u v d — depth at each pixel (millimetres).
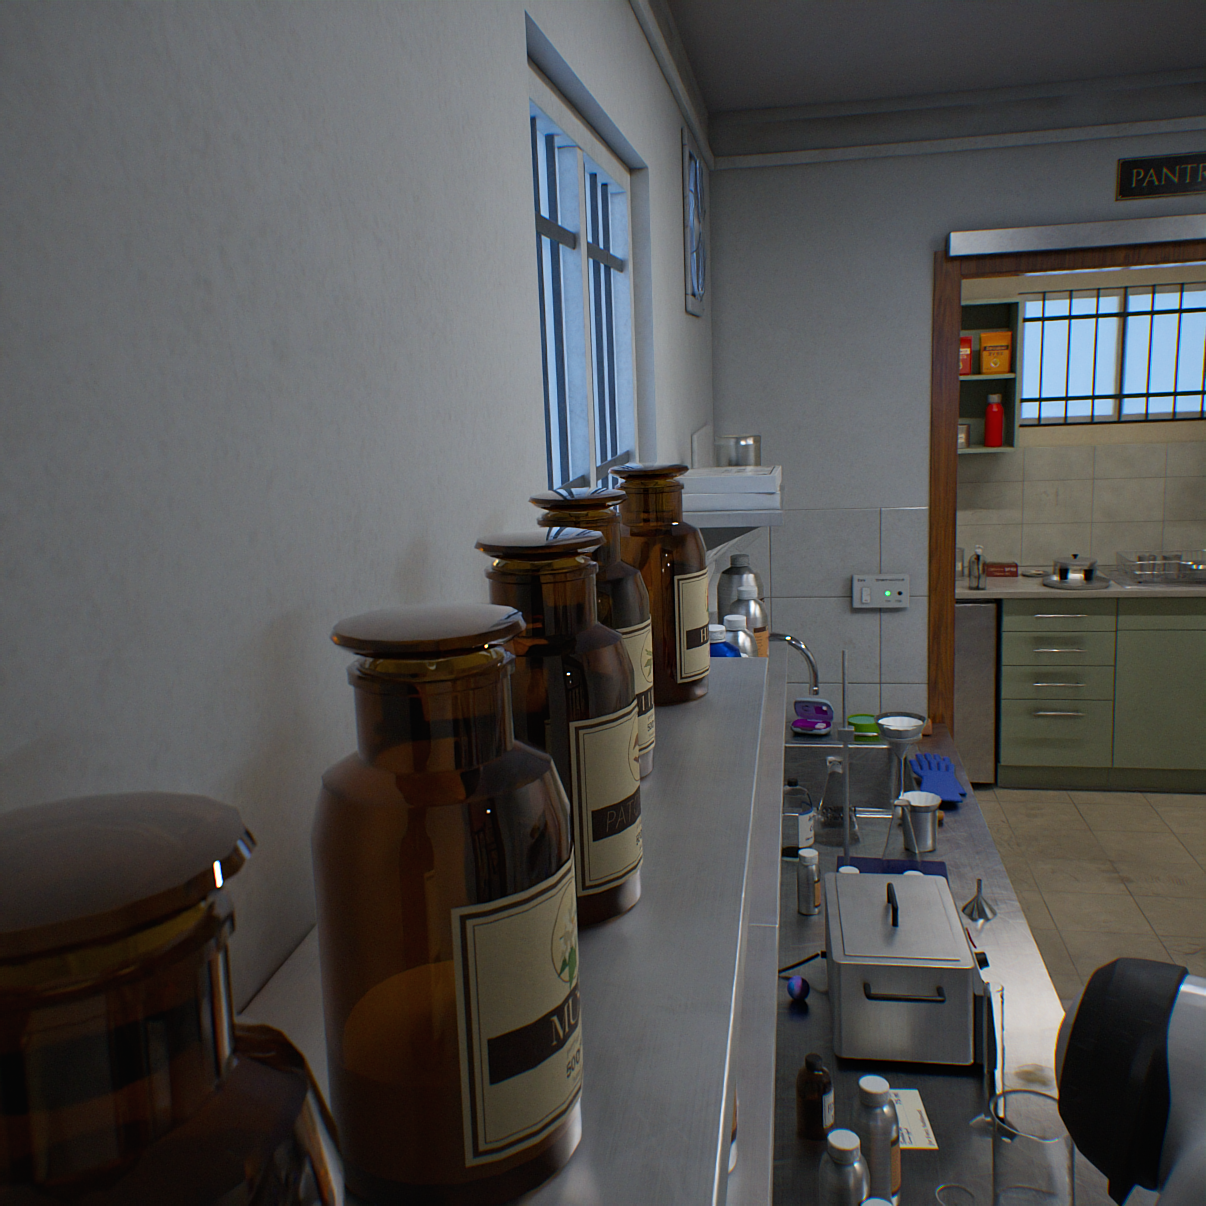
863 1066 1793
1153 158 3104
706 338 3143
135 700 437
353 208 655
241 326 522
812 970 2069
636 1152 412
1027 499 5723
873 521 3374
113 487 425
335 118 632
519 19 1053
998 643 5368
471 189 891
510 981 376
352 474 647
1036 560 5768
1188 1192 501
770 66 2760
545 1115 392
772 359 3335
